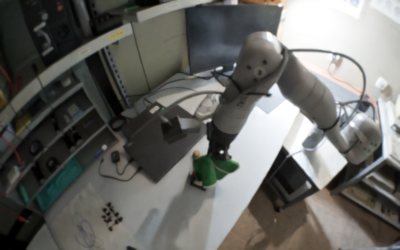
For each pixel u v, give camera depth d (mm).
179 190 627
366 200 1050
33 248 353
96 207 552
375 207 1017
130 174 656
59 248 413
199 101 934
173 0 456
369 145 270
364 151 279
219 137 376
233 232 1127
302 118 1010
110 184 621
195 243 507
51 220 473
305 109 265
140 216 553
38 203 482
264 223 1165
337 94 1067
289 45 1359
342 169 1309
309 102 249
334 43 1082
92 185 608
